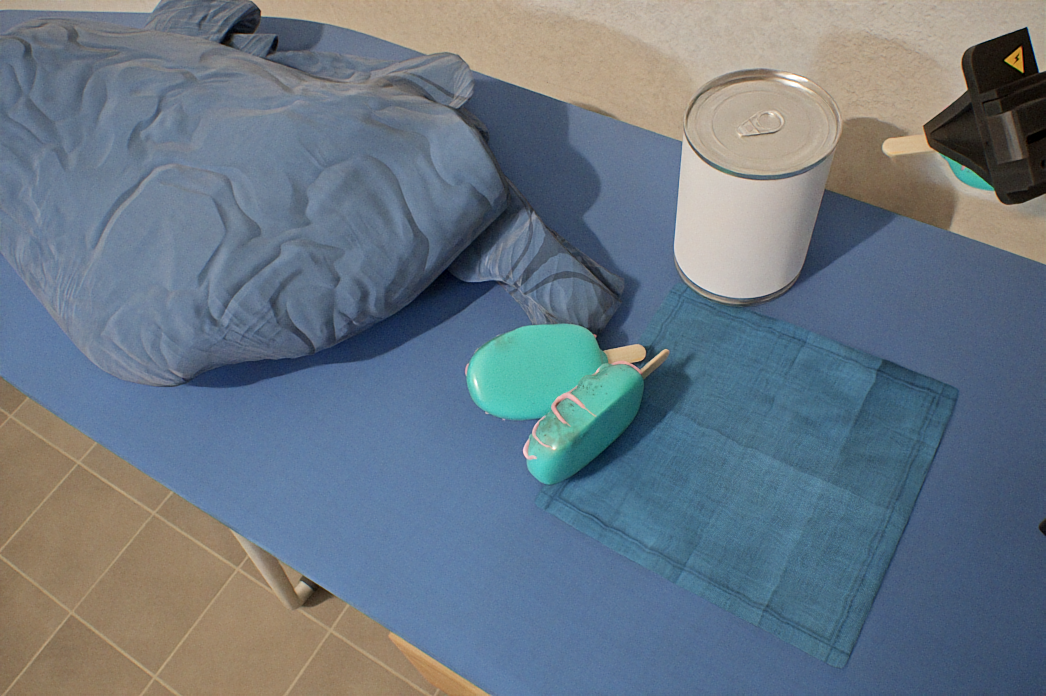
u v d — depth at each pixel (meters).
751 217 0.460
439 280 0.561
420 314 0.548
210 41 0.564
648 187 0.586
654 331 0.523
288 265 0.469
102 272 0.479
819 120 0.455
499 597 0.445
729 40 0.599
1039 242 0.589
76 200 0.491
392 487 0.484
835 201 0.564
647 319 0.529
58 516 1.512
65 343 0.562
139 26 0.742
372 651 1.335
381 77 0.555
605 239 0.566
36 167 0.495
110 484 1.537
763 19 0.572
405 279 0.493
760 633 0.424
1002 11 0.484
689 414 0.488
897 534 0.442
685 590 0.438
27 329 0.572
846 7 0.533
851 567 0.436
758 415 0.486
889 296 0.521
